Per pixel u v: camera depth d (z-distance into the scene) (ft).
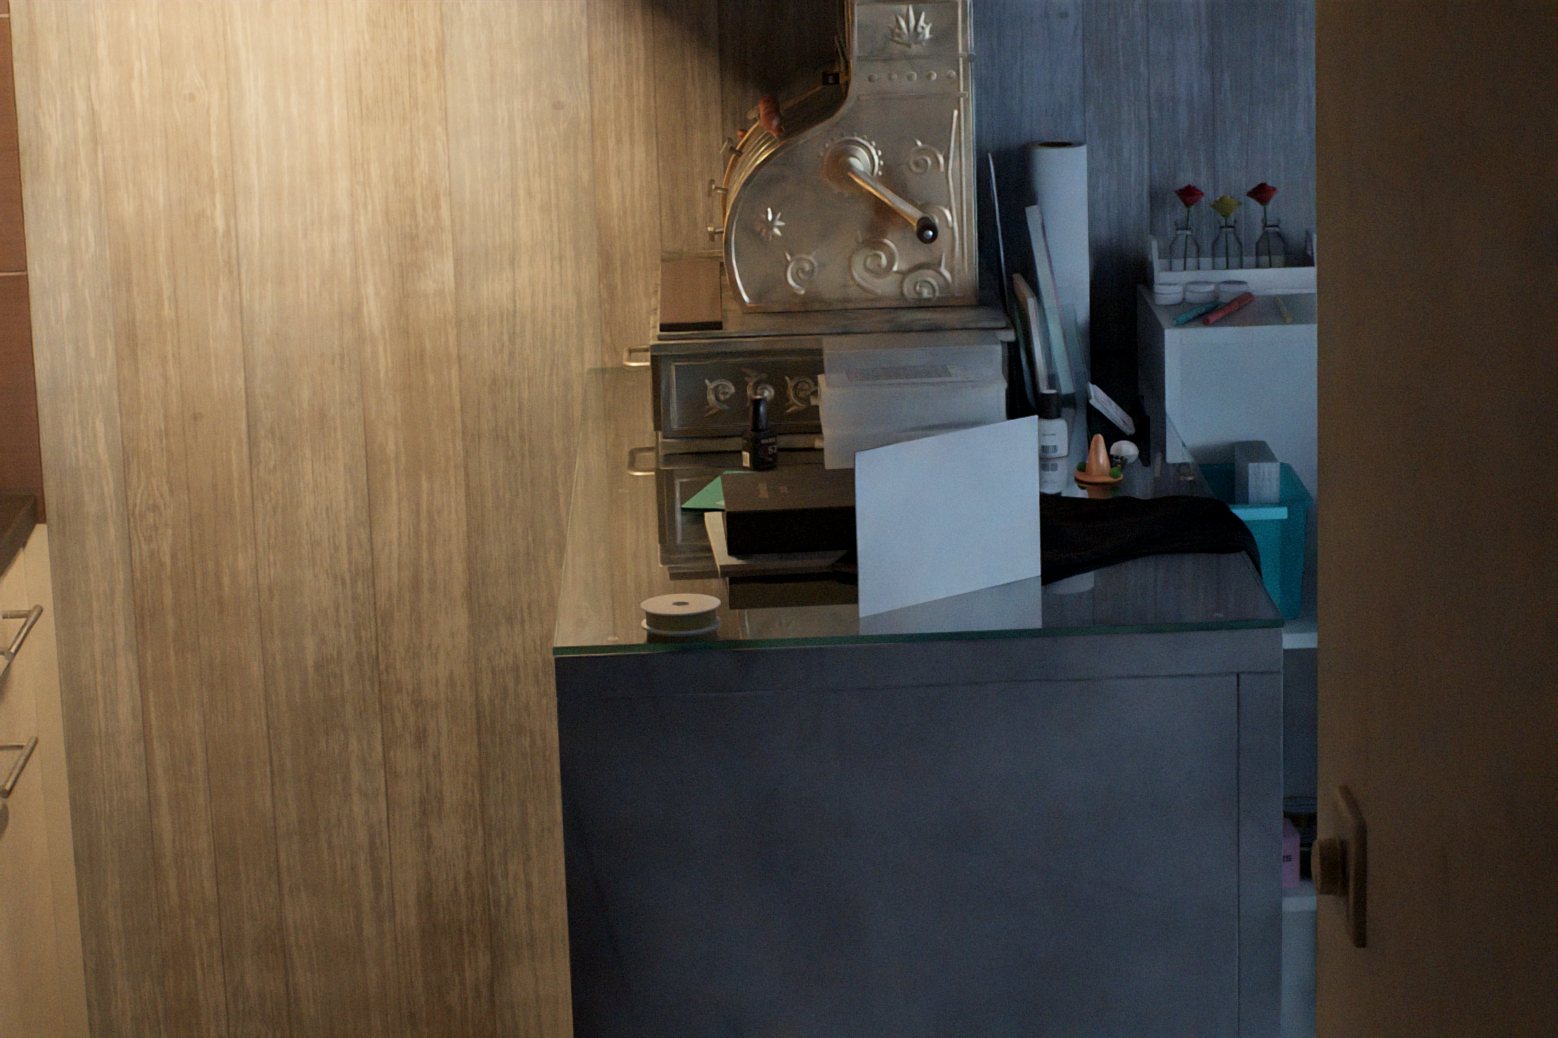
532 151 14.906
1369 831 7.956
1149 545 12.095
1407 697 7.452
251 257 14.977
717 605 11.357
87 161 14.877
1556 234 5.956
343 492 15.199
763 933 11.424
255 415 15.121
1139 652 11.250
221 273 14.989
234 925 15.601
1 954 14.382
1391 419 7.518
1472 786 6.817
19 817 14.881
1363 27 7.645
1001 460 11.633
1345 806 8.111
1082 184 14.569
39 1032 15.095
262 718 15.404
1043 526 12.097
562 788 11.309
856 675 11.248
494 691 15.398
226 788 15.468
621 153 14.915
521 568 15.285
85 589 15.267
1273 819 11.376
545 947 15.649
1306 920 15.622
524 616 15.330
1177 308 14.559
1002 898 11.414
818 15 14.808
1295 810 15.222
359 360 15.080
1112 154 14.955
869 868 11.384
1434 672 7.153
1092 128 14.930
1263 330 14.190
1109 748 11.315
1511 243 6.302
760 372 13.532
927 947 11.444
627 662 11.225
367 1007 15.693
